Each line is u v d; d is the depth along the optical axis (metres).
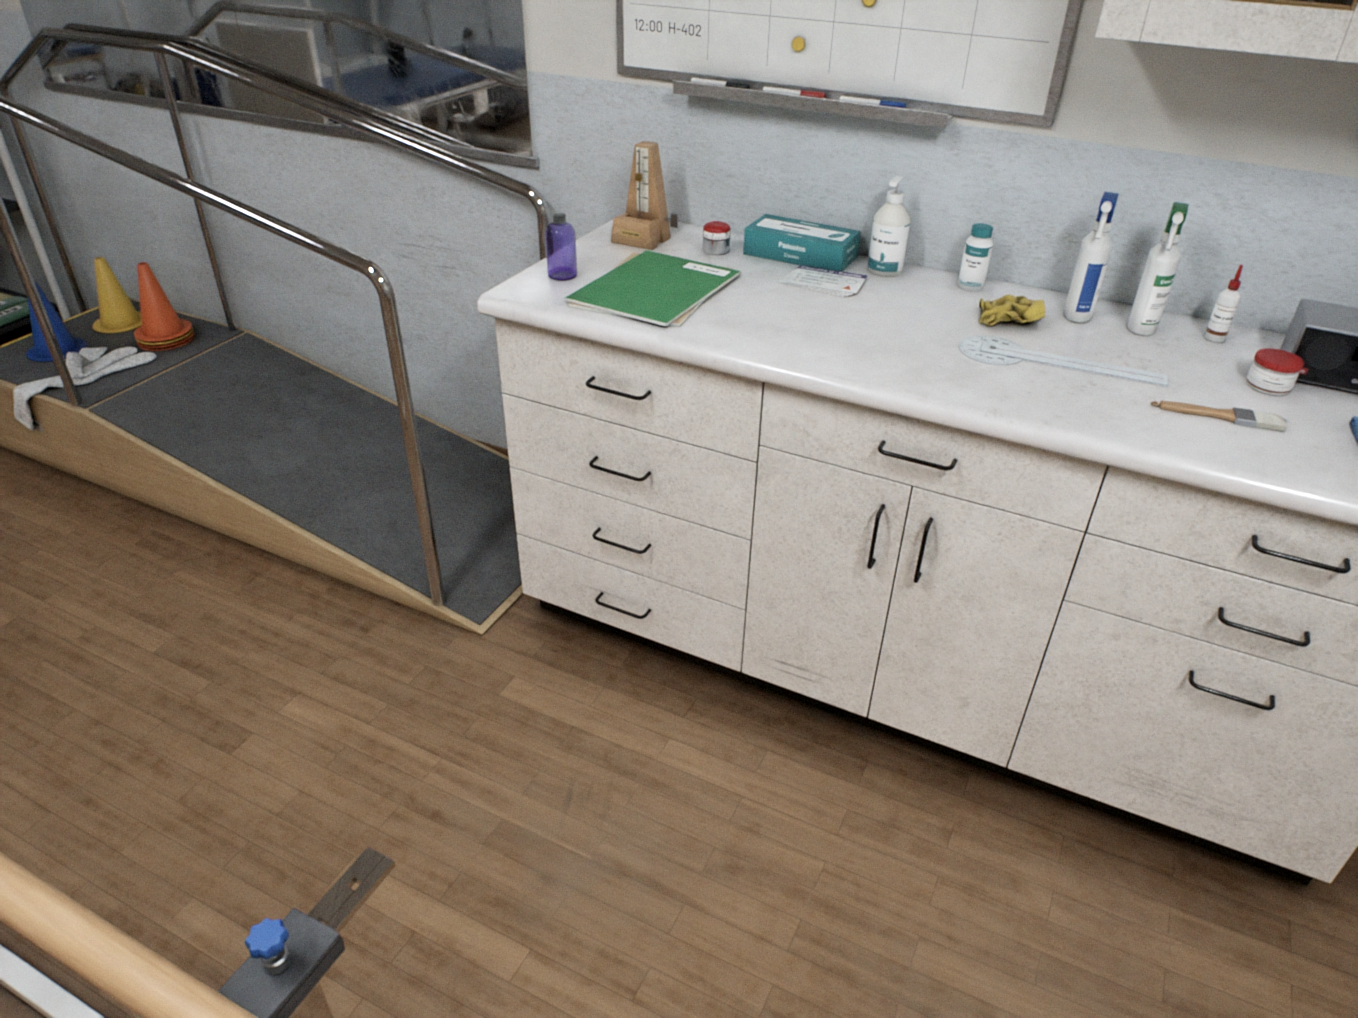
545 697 2.218
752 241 2.078
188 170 2.868
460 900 1.789
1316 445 1.469
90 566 2.582
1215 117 1.685
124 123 2.987
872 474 1.721
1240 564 1.496
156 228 3.185
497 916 1.764
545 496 2.145
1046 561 1.652
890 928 1.757
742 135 2.099
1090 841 1.919
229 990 0.846
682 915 1.773
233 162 2.858
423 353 2.915
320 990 0.907
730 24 1.969
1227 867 1.873
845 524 1.807
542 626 2.418
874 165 2.003
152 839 1.883
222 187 2.936
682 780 2.029
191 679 2.244
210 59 2.607
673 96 2.124
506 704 2.198
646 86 2.141
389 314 1.958
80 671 2.258
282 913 1.760
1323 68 1.579
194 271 3.212
